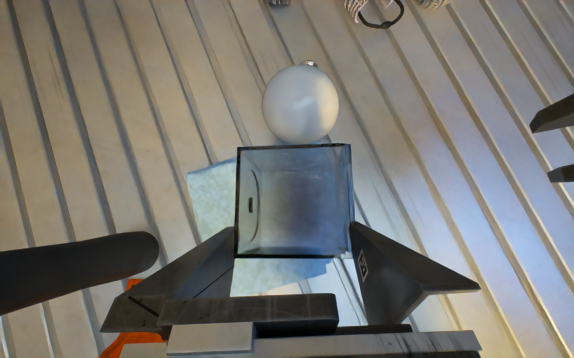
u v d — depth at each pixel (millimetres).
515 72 302
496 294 261
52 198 282
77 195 282
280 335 80
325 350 67
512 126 291
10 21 320
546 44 314
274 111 226
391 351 67
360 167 284
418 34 312
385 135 290
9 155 295
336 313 70
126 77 305
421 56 307
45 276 159
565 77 300
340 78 304
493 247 269
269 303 72
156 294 80
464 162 285
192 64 308
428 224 273
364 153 287
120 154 289
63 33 316
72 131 294
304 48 310
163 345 69
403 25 314
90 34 322
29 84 308
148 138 292
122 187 283
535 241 269
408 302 87
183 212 278
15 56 311
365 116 294
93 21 319
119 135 294
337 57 307
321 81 221
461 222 273
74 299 264
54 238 274
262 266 259
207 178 274
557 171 100
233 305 72
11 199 282
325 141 302
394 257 103
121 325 73
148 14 320
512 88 299
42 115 309
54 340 262
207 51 324
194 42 313
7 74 307
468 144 288
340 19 317
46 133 303
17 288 143
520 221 273
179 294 83
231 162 277
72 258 181
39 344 257
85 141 298
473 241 270
